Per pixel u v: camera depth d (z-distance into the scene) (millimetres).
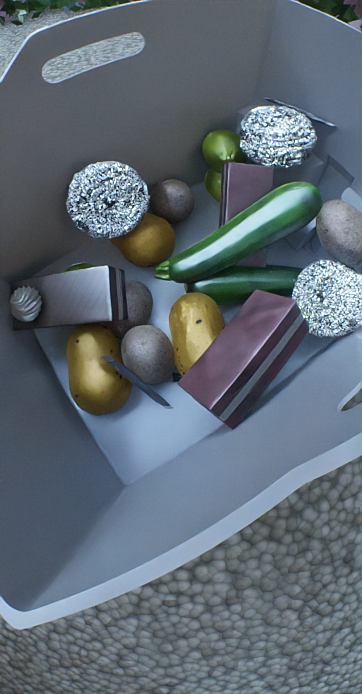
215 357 276
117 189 293
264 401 305
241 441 193
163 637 290
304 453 97
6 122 200
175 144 343
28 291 287
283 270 355
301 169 322
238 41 225
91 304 287
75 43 165
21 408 222
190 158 382
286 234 296
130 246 347
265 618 292
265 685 252
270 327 257
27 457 183
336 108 237
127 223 322
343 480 339
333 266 294
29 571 107
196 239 416
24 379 264
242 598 304
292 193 272
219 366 266
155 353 301
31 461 185
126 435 355
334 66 197
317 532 323
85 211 299
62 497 190
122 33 174
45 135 237
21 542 119
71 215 306
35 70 170
